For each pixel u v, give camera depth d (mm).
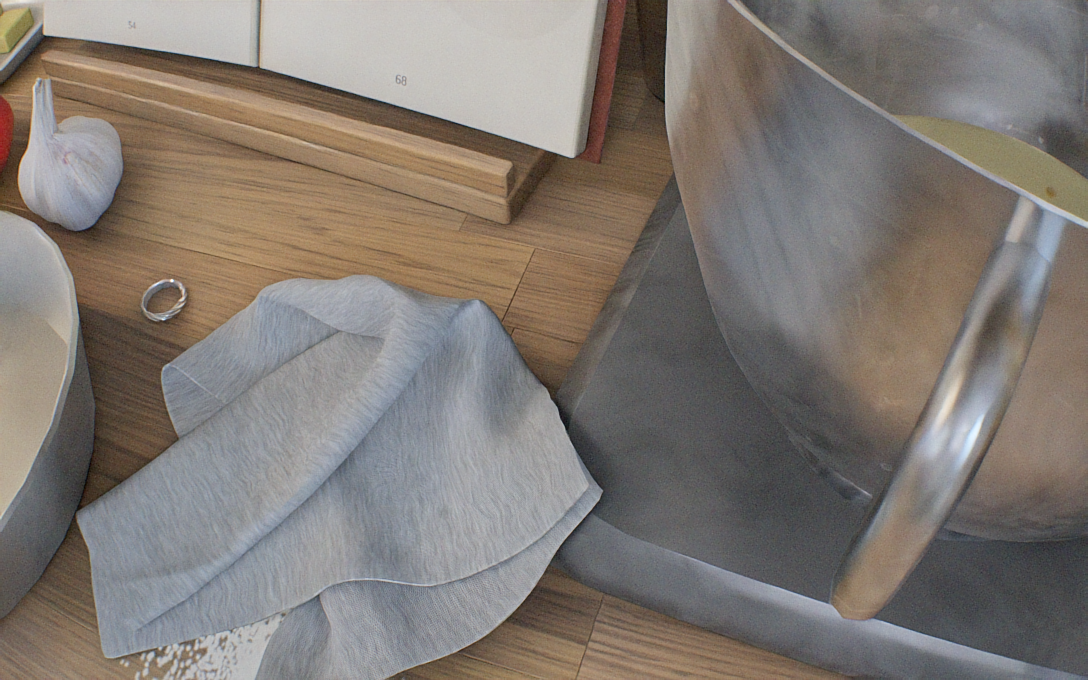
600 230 378
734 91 158
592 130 366
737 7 141
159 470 293
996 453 156
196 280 367
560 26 339
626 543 256
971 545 248
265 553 281
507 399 300
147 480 291
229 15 409
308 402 311
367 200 393
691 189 194
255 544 280
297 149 401
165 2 417
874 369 162
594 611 277
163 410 326
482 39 356
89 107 451
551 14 338
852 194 142
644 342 299
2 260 339
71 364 276
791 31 277
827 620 240
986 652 227
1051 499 165
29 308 348
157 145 425
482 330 304
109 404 328
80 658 262
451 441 289
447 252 372
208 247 379
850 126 134
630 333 301
